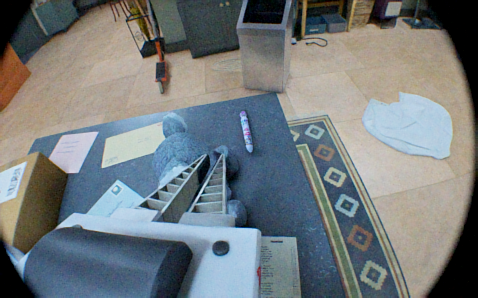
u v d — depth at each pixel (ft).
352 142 4.614
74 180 1.766
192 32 7.063
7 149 6.440
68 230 0.216
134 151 1.861
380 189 3.866
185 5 6.347
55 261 0.173
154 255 0.179
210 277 0.210
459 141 4.148
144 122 2.092
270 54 5.172
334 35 7.604
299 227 1.281
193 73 7.244
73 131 2.193
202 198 0.425
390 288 2.848
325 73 6.245
